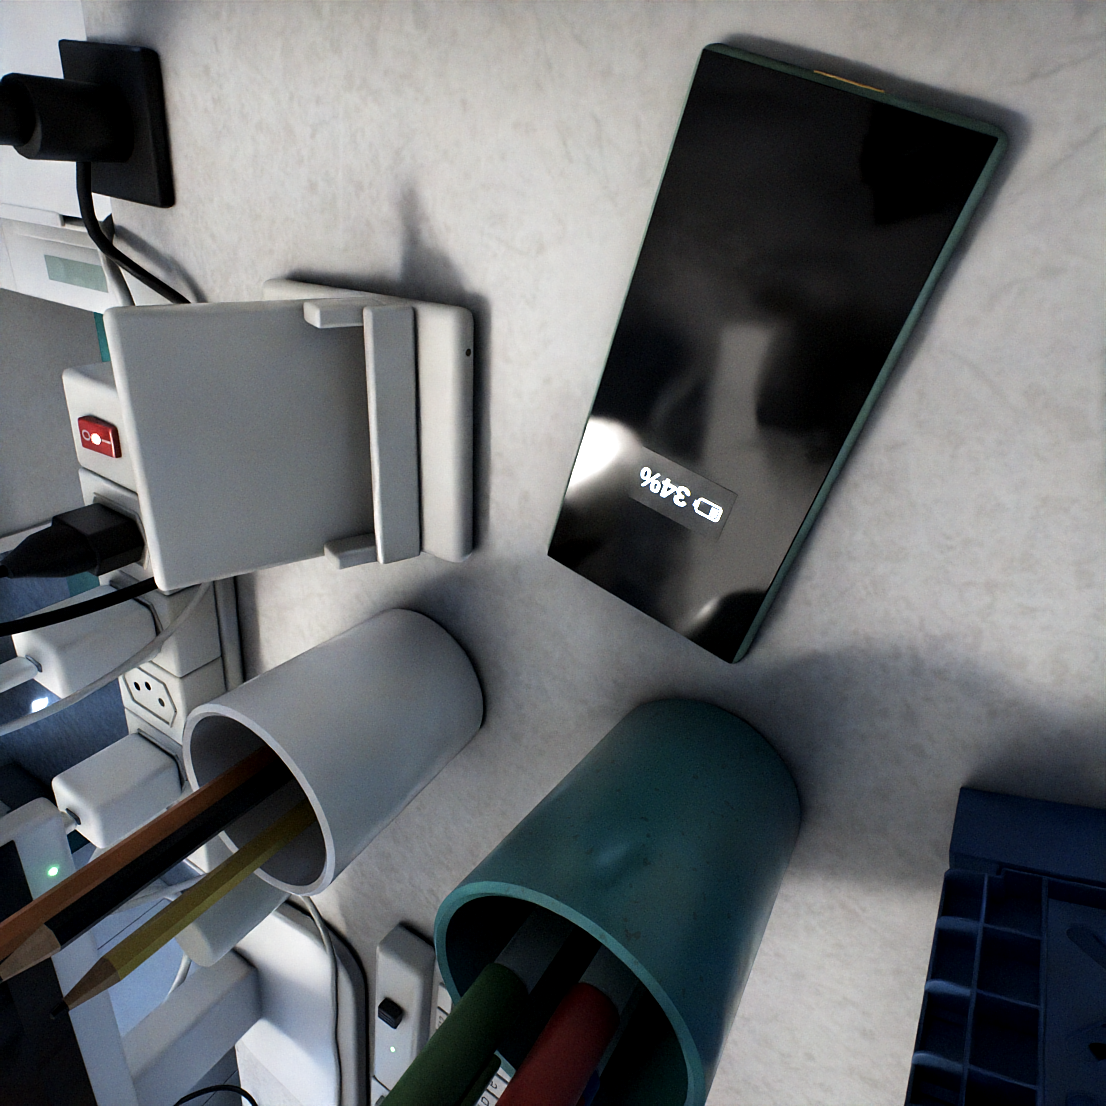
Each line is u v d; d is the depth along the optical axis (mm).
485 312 238
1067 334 163
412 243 243
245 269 286
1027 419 173
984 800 204
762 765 227
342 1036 452
